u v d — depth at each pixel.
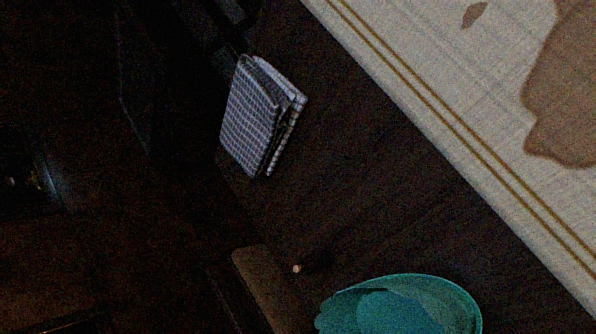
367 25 0.318
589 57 0.205
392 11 0.294
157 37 1.028
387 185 0.360
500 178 0.267
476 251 0.303
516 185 0.260
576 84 0.214
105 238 1.077
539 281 0.269
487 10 0.239
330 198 0.441
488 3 0.237
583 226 0.234
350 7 0.326
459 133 0.281
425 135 0.306
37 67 1.342
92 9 1.701
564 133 0.227
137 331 0.967
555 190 0.241
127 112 1.163
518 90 0.240
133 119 1.140
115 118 1.370
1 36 1.351
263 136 0.459
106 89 1.438
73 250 1.014
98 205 1.129
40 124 1.205
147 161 1.320
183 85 0.887
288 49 0.415
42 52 1.398
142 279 1.056
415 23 0.282
